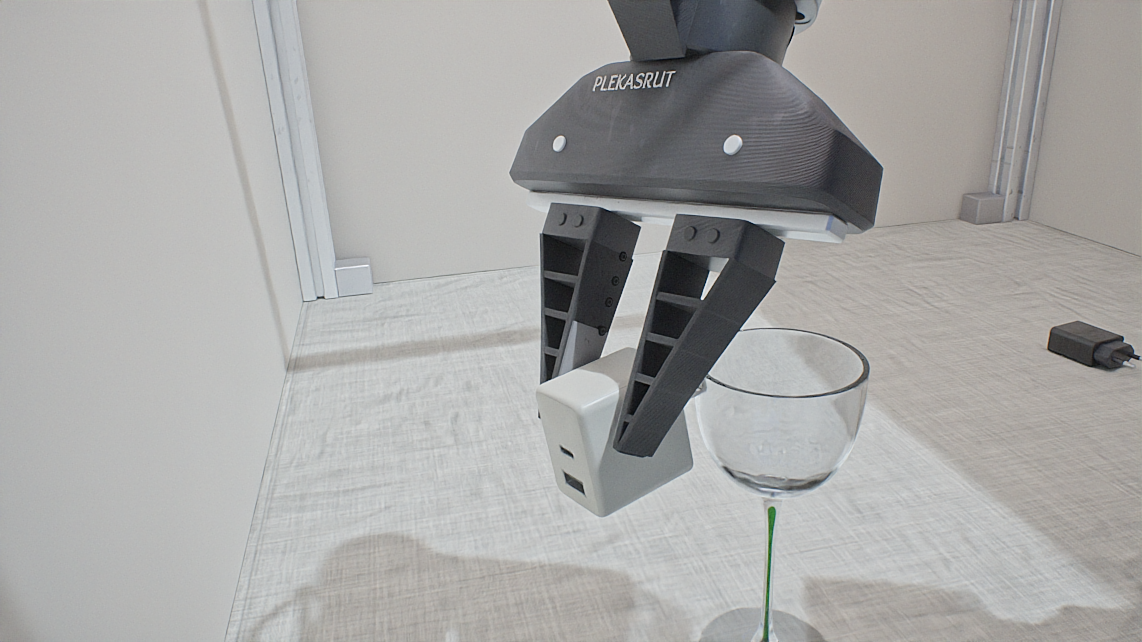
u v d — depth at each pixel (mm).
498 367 767
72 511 280
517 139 992
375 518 551
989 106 1111
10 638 231
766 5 259
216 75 617
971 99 1102
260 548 526
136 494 343
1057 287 892
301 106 890
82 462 293
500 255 1036
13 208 264
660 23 256
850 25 1032
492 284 991
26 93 284
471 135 978
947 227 1124
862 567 482
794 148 223
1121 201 990
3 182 260
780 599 460
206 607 424
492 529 534
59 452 276
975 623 436
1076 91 1035
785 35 268
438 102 958
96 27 364
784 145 225
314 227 937
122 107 387
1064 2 1036
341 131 946
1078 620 435
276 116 888
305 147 905
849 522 523
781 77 234
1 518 234
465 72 953
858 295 898
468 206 1007
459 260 1027
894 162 1110
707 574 483
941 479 562
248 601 480
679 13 252
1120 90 973
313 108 931
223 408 512
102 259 337
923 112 1094
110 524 312
